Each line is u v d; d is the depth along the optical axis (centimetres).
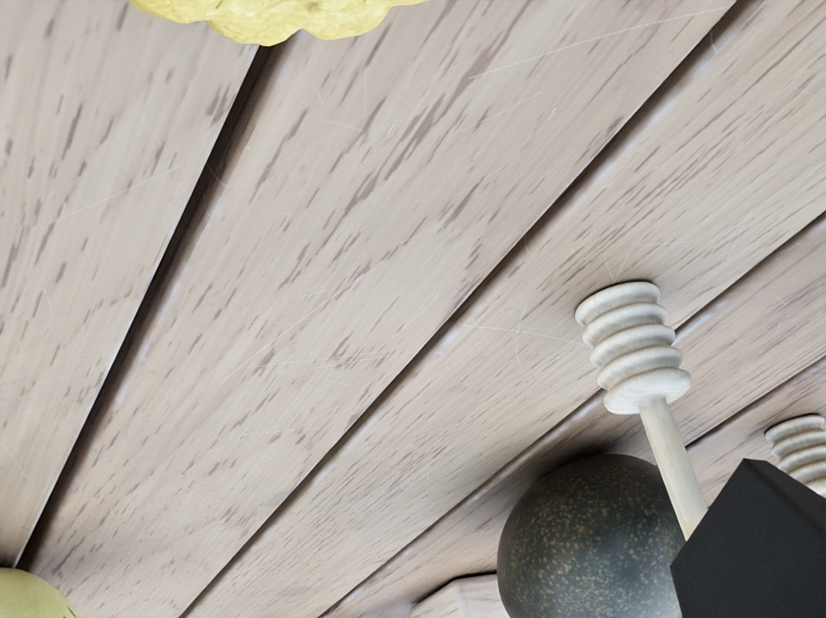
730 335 33.1
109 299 22.8
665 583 36.9
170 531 36.9
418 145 20.5
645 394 27.3
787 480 6.9
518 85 19.6
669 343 28.0
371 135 19.9
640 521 36.6
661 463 27.0
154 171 19.3
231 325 25.0
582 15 18.4
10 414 26.4
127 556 38.1
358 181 21.1
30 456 28.8
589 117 21.1
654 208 24.9
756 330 33.3
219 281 23.2
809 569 6.4
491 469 39.4
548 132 21.2
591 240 25.5
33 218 19.7
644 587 36.6
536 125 20.9
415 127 20.0
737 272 29.1
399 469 36.9
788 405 40.9
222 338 25.5
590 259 26.4
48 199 19.4
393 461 36.1
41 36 16.0
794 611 6.5
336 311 25.7
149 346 25.1
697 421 40.1
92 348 24.5
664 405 27.5
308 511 38.6
